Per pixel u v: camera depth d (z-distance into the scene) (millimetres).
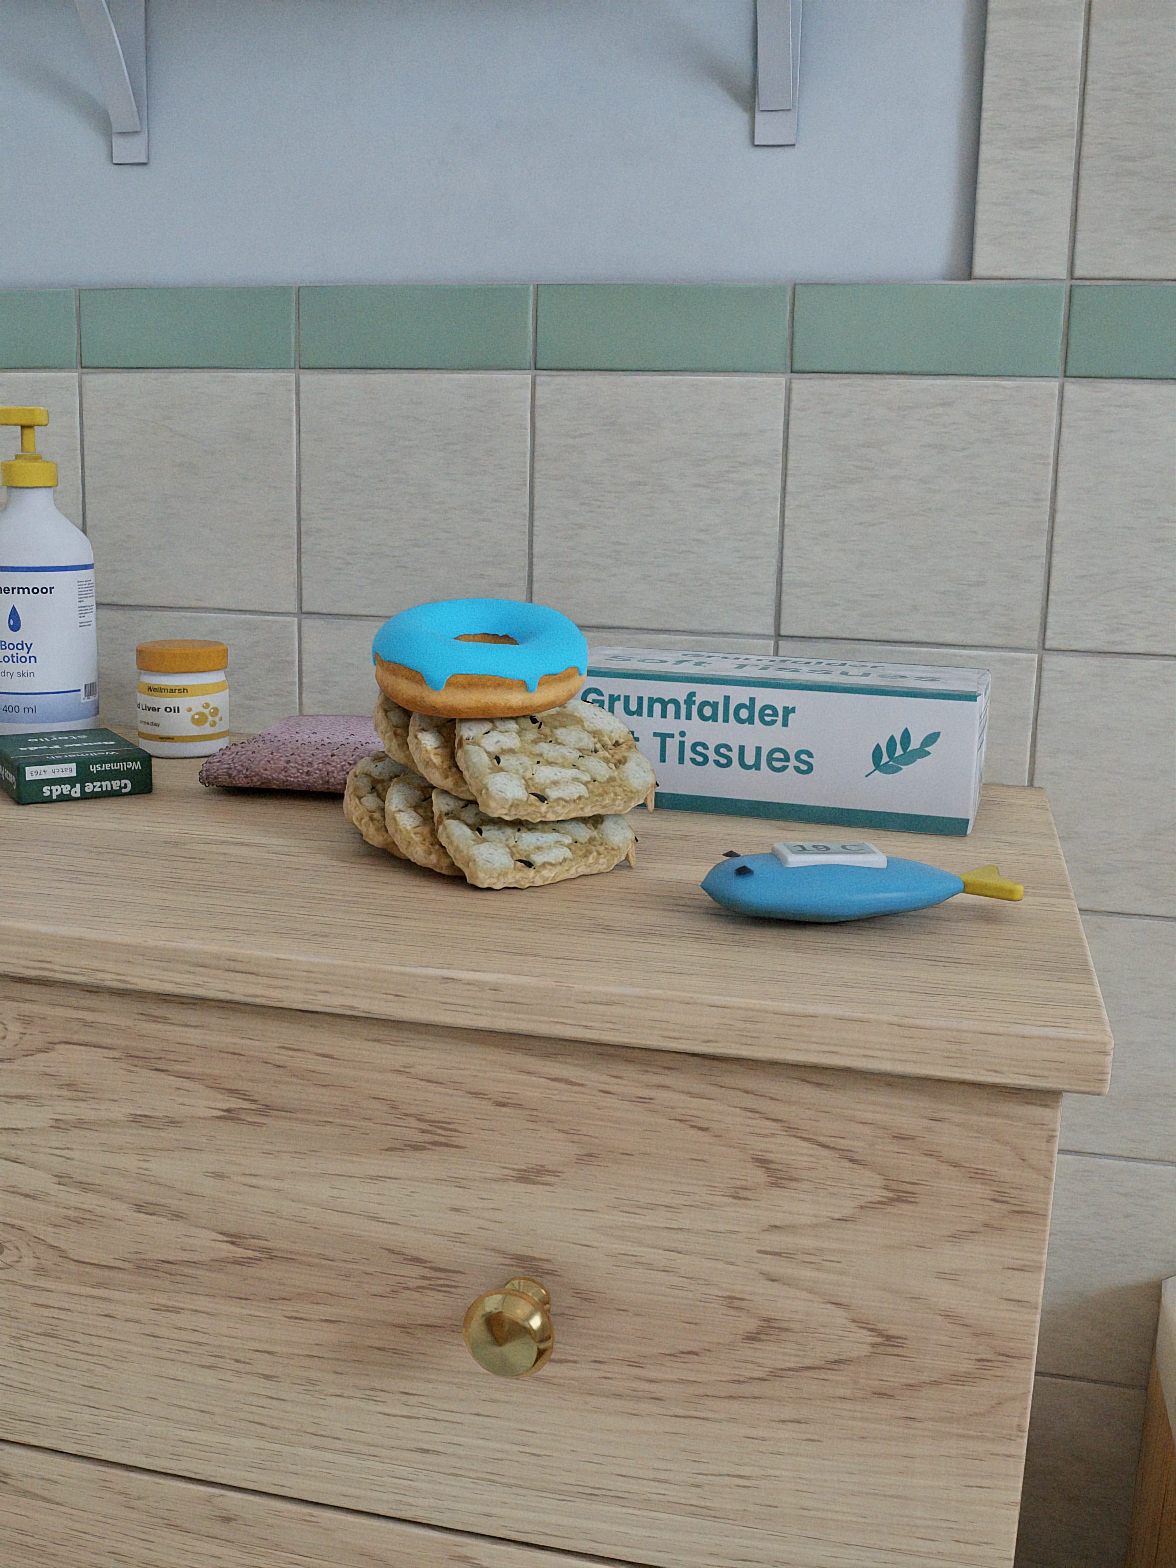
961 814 761
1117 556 864
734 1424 567
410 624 671
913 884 603
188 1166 602
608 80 888
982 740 794
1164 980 902
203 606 1002
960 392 867
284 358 957
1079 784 892
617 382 911
